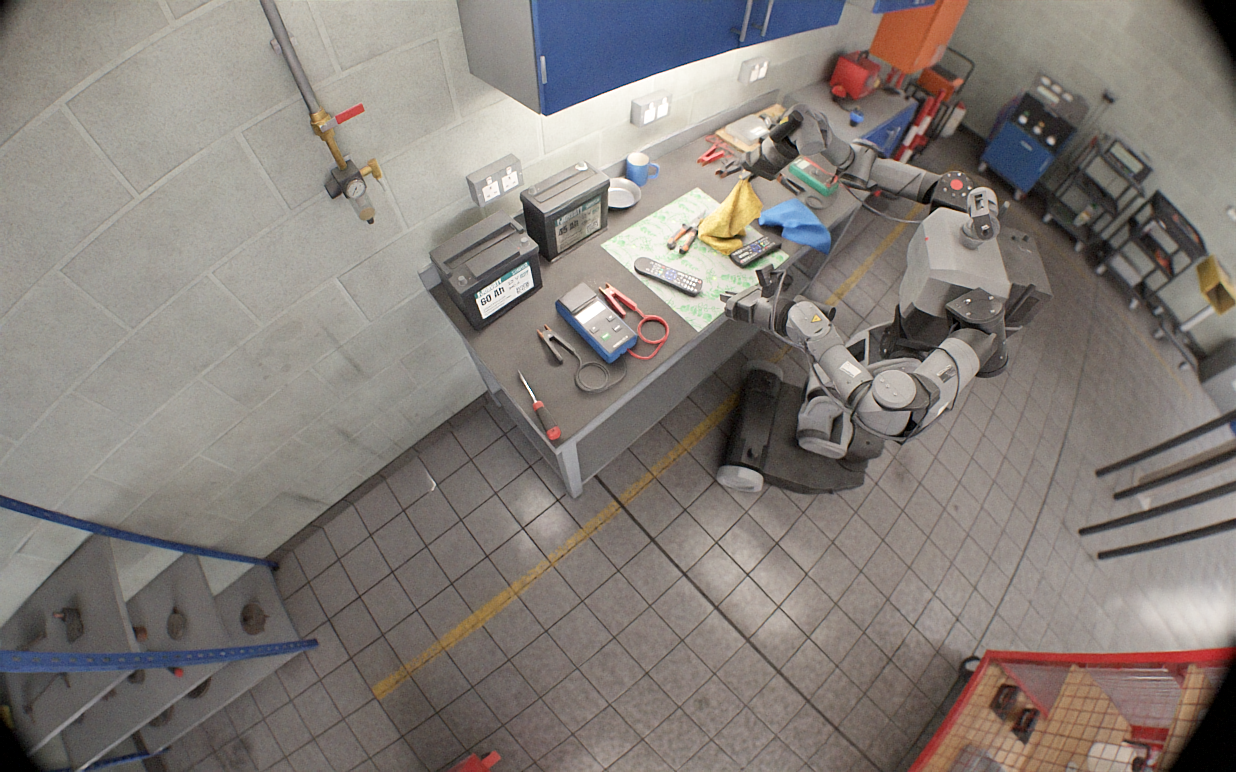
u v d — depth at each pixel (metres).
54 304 0.481
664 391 1.917
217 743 1.178
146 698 0.855
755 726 1.380
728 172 1.511
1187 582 1.376
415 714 1.379
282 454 1.258
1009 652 1.179
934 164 3.187
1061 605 1.482
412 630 1.548
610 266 1.299
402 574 1.658
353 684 1.413
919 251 0.876
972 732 1.122
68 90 0.329
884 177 0.994
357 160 0.827
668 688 1.469
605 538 1.765
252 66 0.540
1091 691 0.798
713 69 1.391
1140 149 1.976
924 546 1.708
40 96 0.297
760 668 1.497
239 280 0.797
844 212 1.467
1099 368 2.197
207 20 0.433
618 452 1.783
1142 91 1.832
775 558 1.718
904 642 1.504
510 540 1.751
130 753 0.949
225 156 0.610
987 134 3.329
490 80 0.811
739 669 1.499
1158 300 2.504
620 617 1.609
